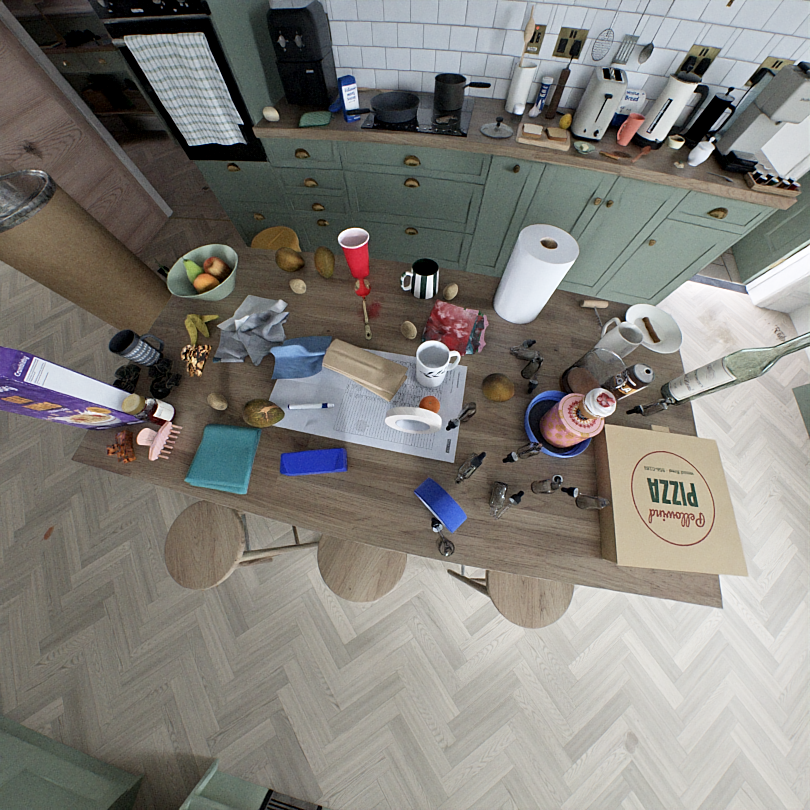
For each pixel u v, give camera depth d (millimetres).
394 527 522
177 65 910
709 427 1537
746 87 976
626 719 1056
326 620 1213
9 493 1409
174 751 1019
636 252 1351
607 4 880
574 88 1116
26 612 1194
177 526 758
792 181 934
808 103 782
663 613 1199
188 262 649
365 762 1018
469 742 1041
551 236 523
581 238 1362
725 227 1119
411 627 1204
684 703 1068
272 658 1153
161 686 1103
